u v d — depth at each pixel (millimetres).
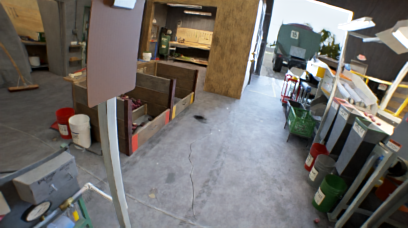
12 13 4667
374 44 6879
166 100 3186
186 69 4177
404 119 975
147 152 2376
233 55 4826
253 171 2387
